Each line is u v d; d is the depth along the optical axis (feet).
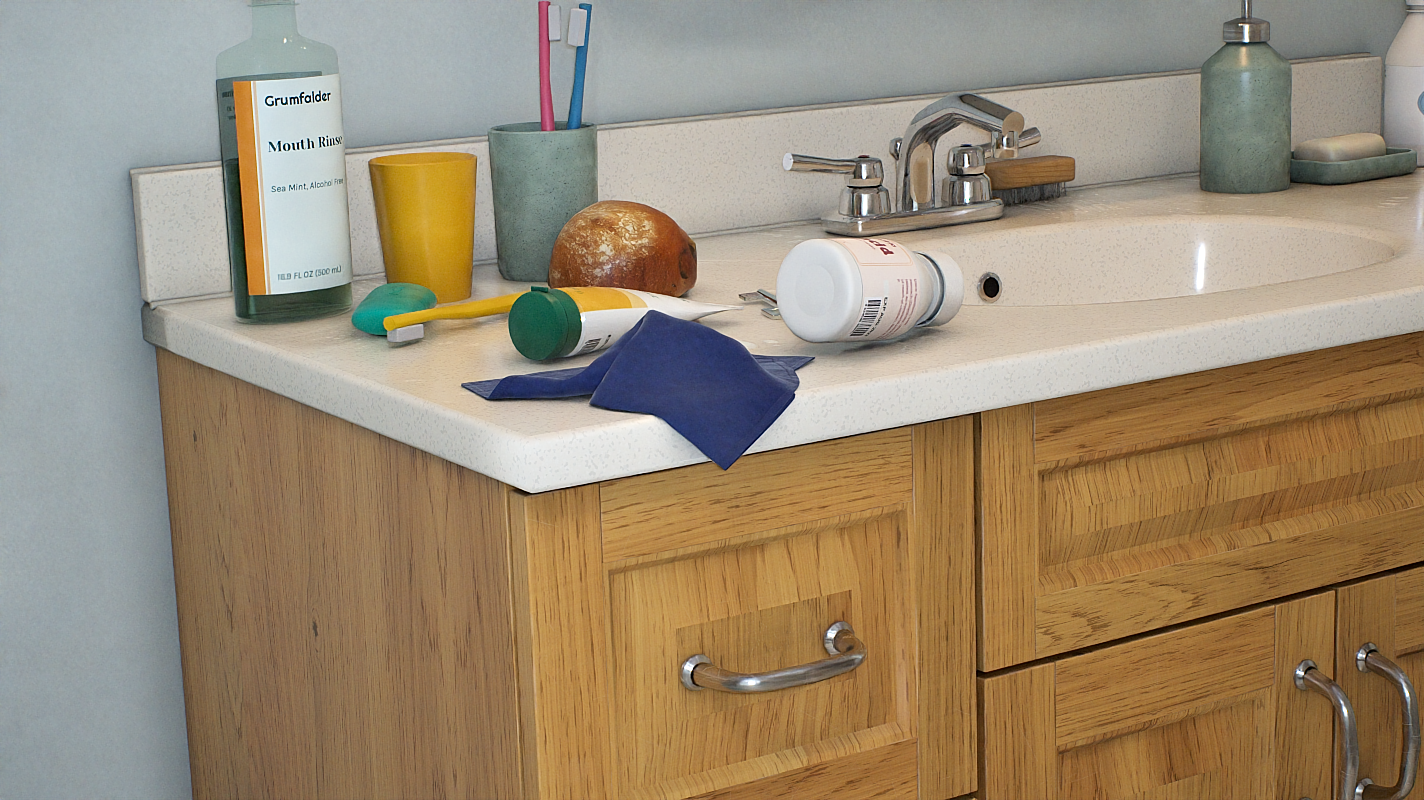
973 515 4.679
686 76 6.255
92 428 5.542
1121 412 4.847
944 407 4.504
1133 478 4.914
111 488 5.589
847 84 6.533
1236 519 5.102
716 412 4.217
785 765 4.531
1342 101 7.461
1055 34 6.897
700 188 6.245
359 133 5.786
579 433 4.092
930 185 6.299
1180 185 6.945
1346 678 5.333
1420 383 5.315
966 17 6.716
